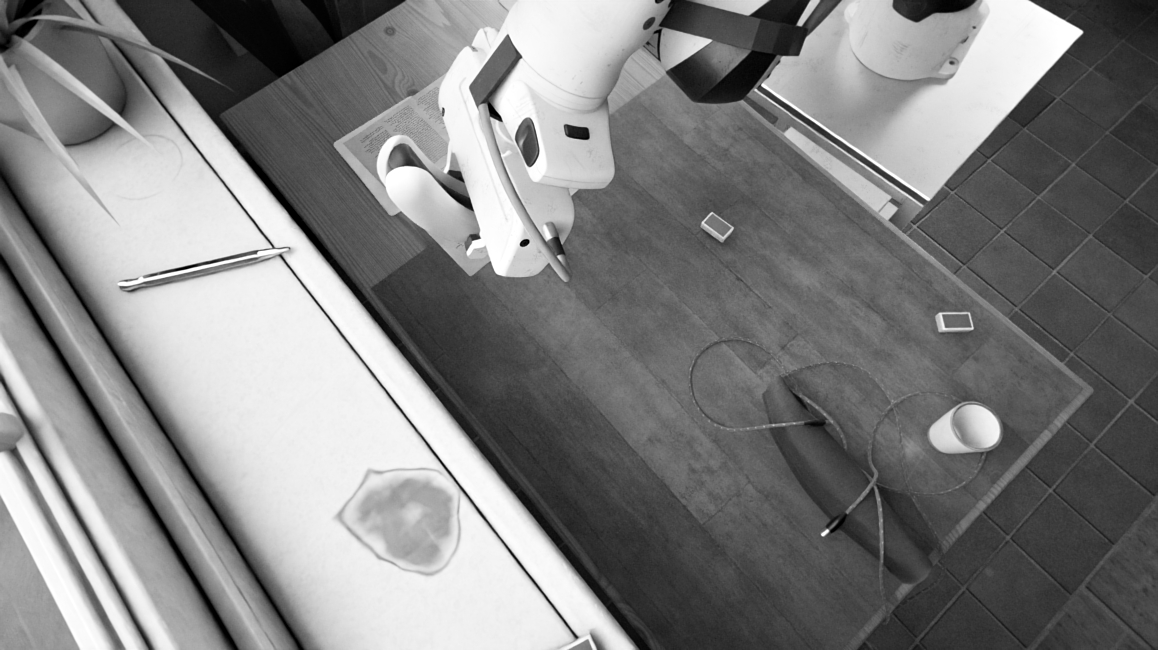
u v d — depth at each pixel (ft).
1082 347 5.027
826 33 3.128
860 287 2.579
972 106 2.955
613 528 2.263
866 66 3.045
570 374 2.470
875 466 2.324
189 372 1.625
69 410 1.374
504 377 2.471
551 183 1.424
